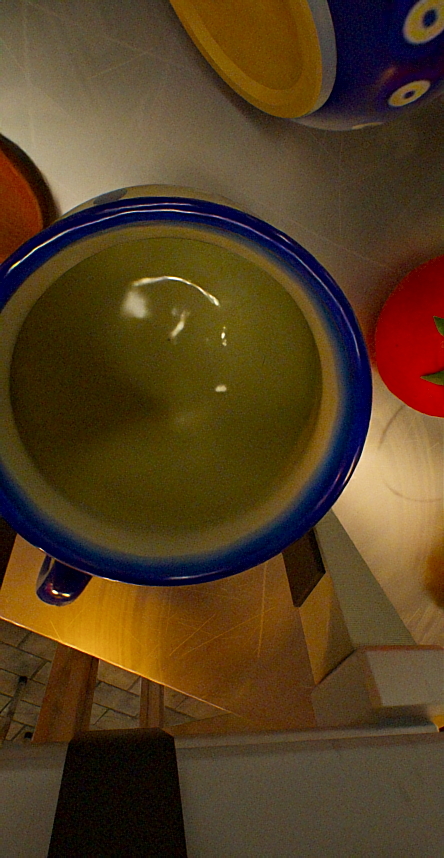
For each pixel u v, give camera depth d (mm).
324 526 106
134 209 64
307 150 141
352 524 209
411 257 159
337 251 155
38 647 1339
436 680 79
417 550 221
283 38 84
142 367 155
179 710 1543
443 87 89
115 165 137
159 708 797
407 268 161
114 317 147
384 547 217
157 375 157
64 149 133
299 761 53
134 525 107
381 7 69
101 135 133
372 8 70
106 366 153
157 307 147
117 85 128
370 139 142
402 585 230
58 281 128
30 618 210
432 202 152
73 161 135
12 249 132
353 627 87
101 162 136
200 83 130
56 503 94
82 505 103
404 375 144
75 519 95
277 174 143
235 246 74
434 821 52
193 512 120
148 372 156
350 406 84
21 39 122
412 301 136
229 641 233
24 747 64
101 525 99
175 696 1510
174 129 134
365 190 148
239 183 143
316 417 101
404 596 234
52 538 89
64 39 123
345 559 100
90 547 94
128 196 87
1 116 128
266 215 148
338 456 89
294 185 145
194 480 143
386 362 151
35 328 127
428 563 225
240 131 137
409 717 75
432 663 81
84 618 214
